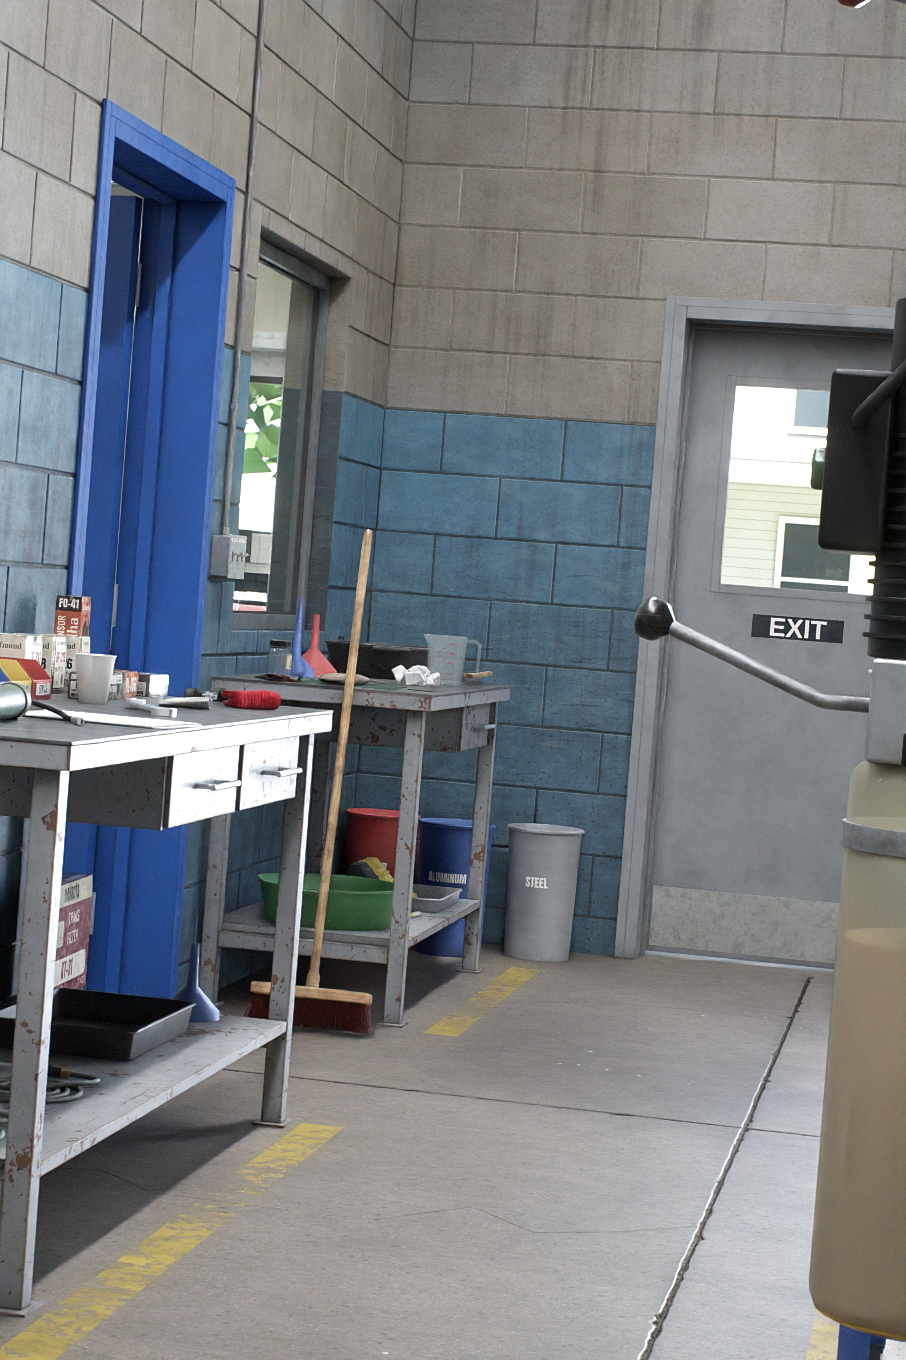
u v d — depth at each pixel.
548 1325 4.227
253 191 7.089
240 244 7.008
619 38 8.707
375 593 8.891
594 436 8.744
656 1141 5.758
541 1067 6.563
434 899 8.026
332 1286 4.362
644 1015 7.533
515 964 8.382
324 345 8.278
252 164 7.004
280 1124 5.607
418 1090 6.142
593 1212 5.038
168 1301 4.197
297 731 5.371
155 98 6.207
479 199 8.804
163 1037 5.212
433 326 8.840
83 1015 5.430
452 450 8.834
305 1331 4.087
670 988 8.113
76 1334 3.978
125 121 5.968
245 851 7.563
